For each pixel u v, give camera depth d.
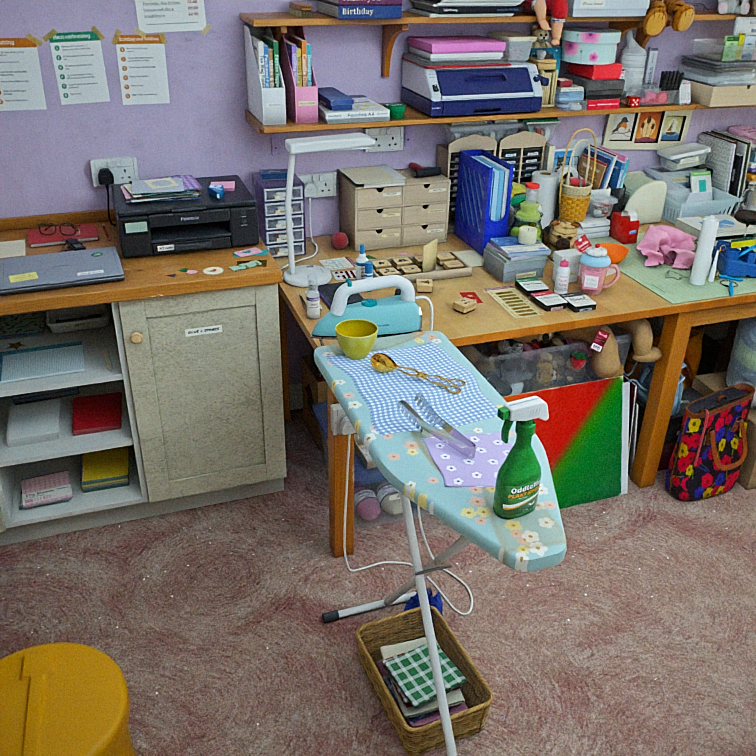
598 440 2.783
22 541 2.596
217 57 2.591
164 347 2.382
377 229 2.848
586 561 2.570
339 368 1.842
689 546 2.642
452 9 2.536
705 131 3.380
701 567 2.555
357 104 2.638
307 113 2.523
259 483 2.809
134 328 2.313
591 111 2.901
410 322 2.023
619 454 2.828
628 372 3.132
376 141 2.873
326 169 2.896
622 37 3.043
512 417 1.281
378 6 2.438
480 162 2.753
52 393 2.718
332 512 2.491
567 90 2.813
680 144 3.339
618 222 2.995
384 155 2.946
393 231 2.875
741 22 2.918
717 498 2.869
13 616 2.316
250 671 2.165
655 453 2.845
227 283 2.311
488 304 2.487
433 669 1.841
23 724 1.555
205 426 2.560
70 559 2.529
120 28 2.457
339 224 3.016
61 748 1.512
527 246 2.648
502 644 2.265
